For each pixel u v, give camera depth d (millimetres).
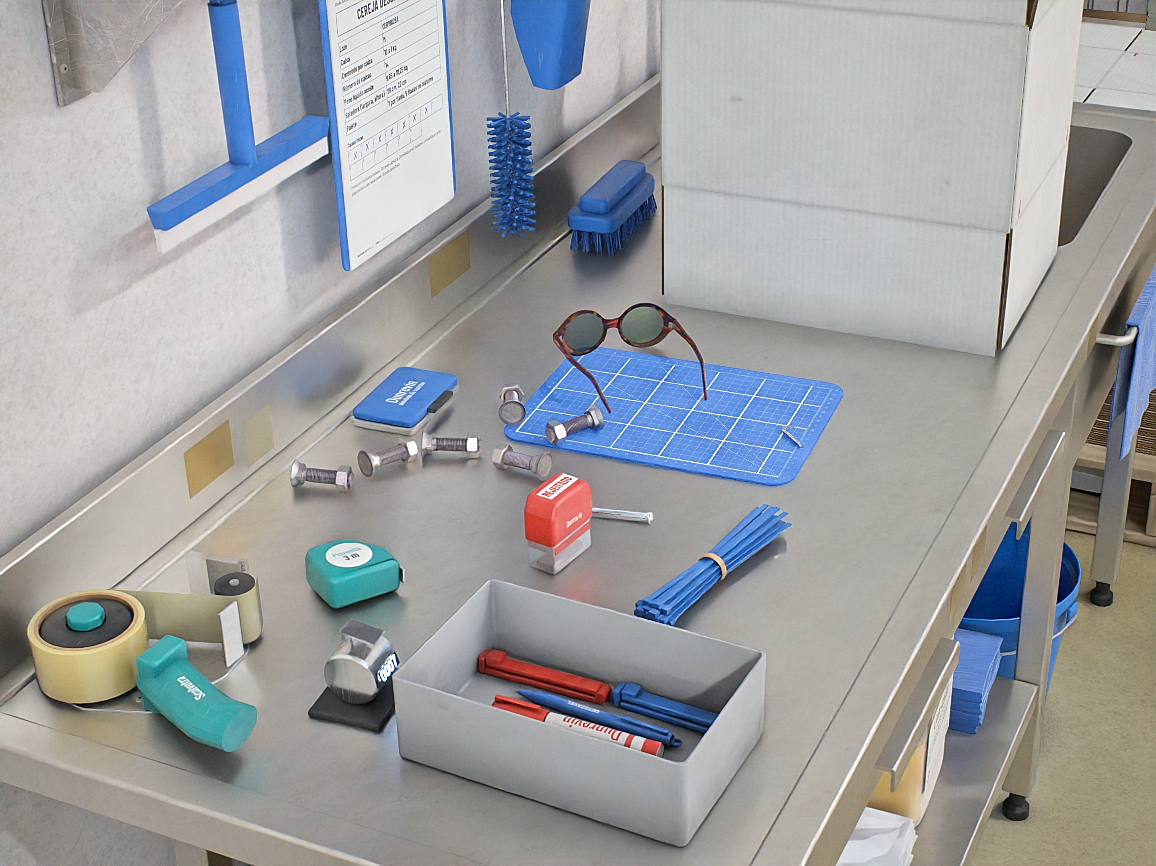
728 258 2058
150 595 1527
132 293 1625
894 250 1970
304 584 1625
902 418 1863
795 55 1919
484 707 1342
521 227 2057
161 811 1379
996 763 2266
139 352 1650
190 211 1544
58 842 1676
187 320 1706
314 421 1873
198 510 1716
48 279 1521
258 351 1823
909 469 1774
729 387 1926
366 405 1878
